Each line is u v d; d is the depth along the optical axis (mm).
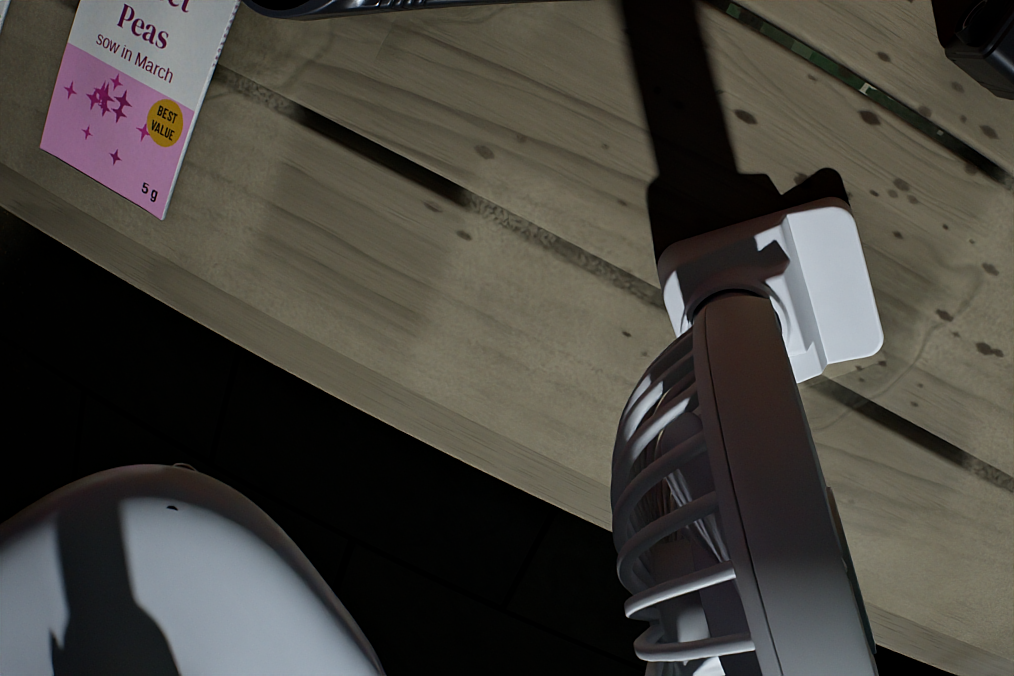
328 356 299
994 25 224
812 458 101
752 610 94
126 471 68
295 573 77
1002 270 299
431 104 265
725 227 286
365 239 282
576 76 265
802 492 98
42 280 1129
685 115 272
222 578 71
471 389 308
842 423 321
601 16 257
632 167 278
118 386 1217
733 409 105
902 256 296
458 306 295
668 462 109
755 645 94
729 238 275
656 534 106
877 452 327
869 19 262
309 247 282
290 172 270
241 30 248
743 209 286
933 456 329
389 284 290
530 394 310
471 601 1417
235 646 73
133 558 66
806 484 99
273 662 75
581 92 267
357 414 1261
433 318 296
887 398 318
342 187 274
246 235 278
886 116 275
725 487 100
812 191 285
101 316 1164
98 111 250
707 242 278
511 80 264
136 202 267
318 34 252
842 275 287
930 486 335
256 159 267
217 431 1262
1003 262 298
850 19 261
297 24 249
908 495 336
